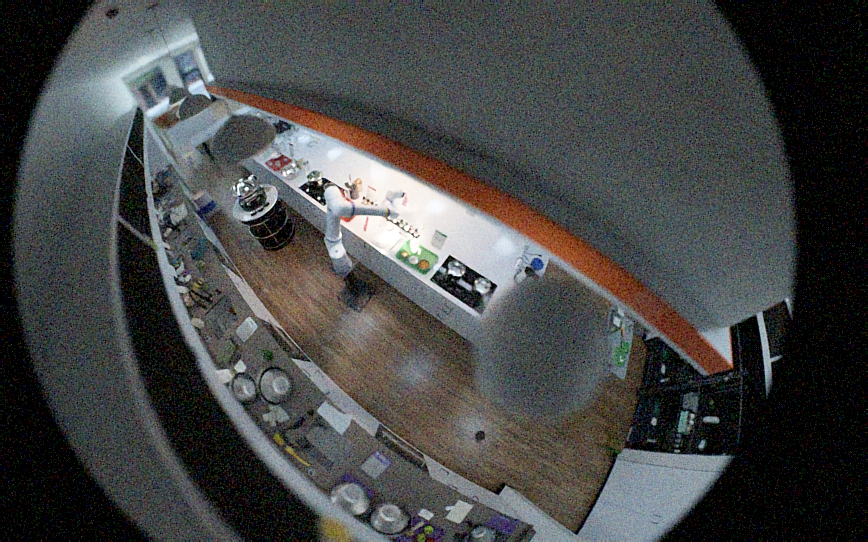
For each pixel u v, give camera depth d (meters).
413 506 1.070
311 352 2.569
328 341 2.666
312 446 1.441
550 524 0.758
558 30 0.504
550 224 0.908
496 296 0.566
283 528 0.256
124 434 0.186
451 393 2.350
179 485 0.173
